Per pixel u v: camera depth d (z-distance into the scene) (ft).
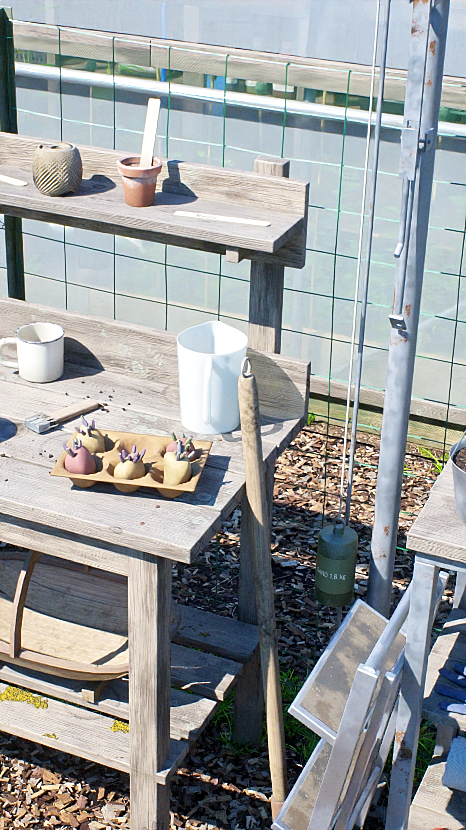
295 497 11.434
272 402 7.474
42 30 12.071
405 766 6.804
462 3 17.580
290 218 6.877
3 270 13.330
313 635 9.815
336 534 7.611
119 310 12.984
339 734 6.459
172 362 7.626
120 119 12.111
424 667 6.535
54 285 13.576
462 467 6.158
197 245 7.244
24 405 7.419
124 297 12.897
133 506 6.541
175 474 6.547
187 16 18.736
